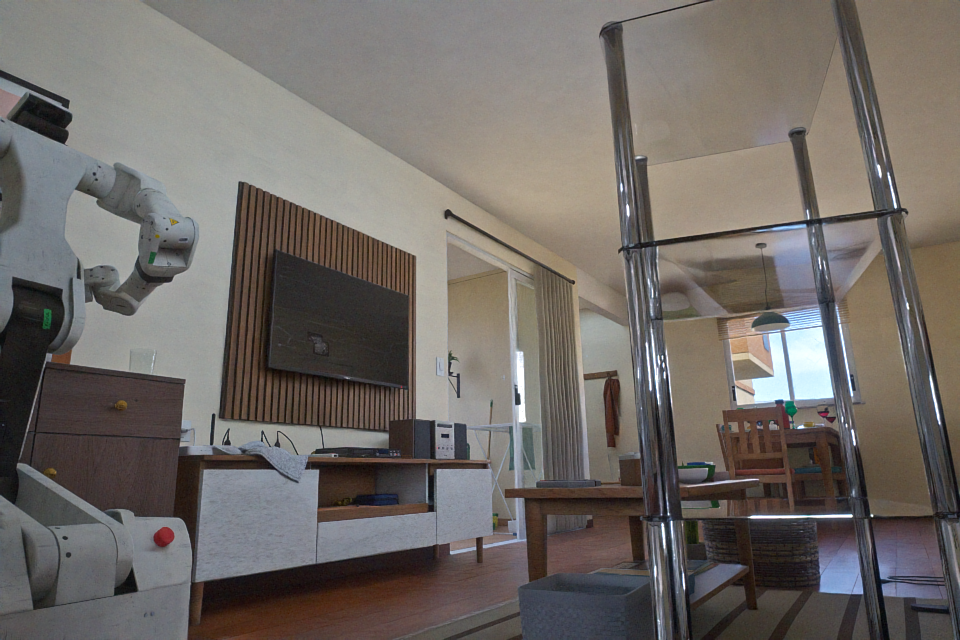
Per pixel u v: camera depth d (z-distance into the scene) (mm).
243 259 2809
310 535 2384
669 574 621
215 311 2663
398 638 1791
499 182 4303
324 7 2659
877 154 641
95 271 1756
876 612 843
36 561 1088
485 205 4663
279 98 3166
